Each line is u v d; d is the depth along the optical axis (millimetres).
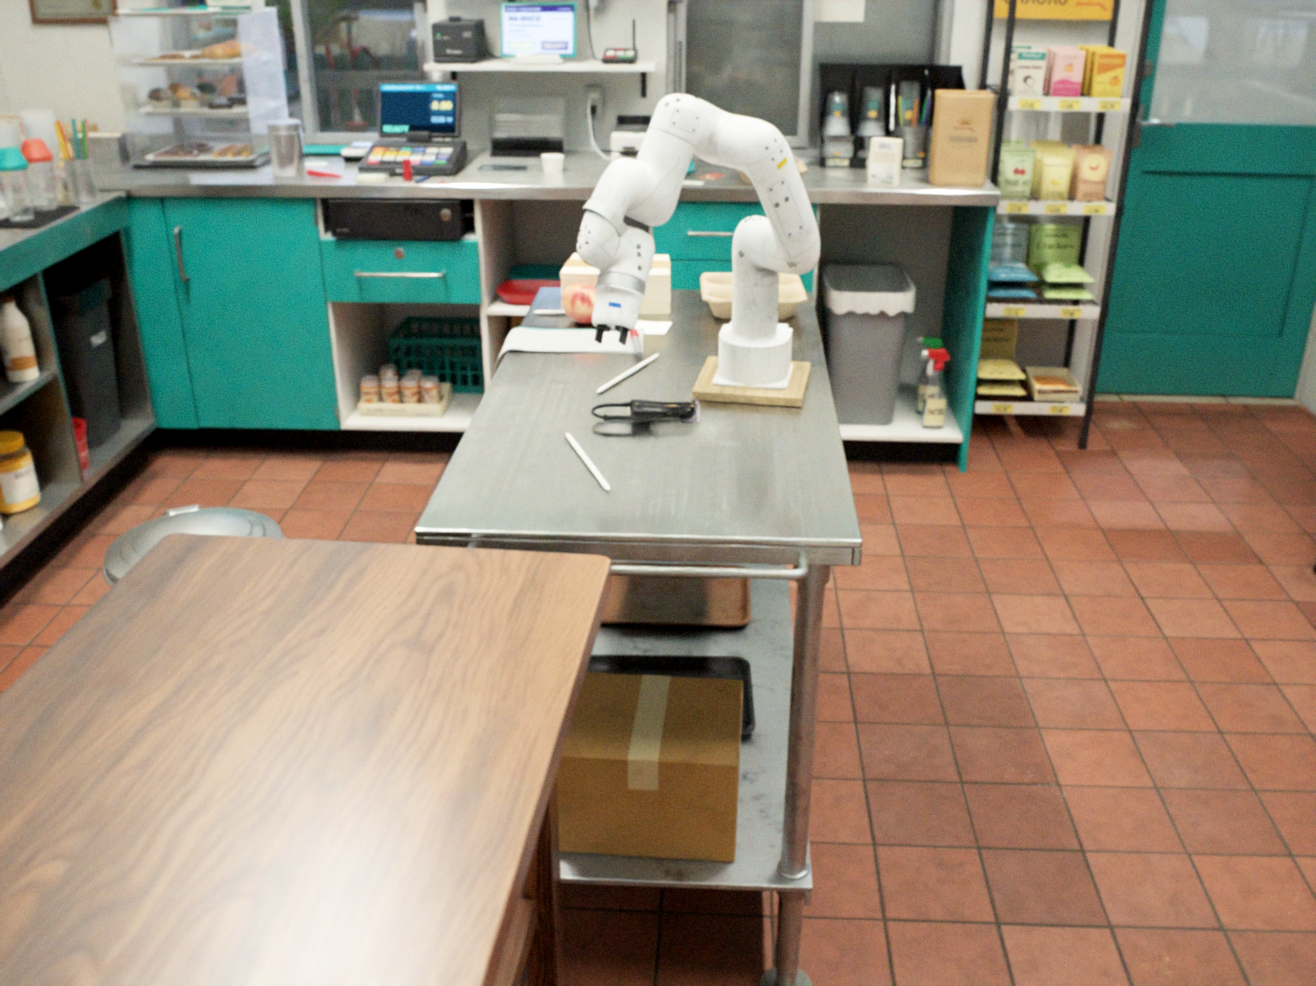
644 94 4223
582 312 2510
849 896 2323
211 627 1451
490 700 1319
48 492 3583
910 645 3125
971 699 2909
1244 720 2830
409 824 1138
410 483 4010
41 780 1191
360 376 4319
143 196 3818
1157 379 4722
